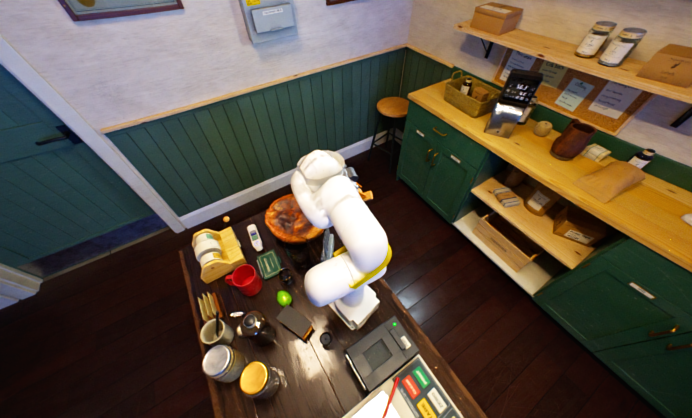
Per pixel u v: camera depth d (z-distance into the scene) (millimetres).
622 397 1475
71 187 1689
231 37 1535
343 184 535
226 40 1531
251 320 730
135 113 1521
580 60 1219
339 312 865
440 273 1947
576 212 1499
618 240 1185
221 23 1467
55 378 1575
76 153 1587
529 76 1266
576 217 1475
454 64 1960
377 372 681
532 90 1281
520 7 1471
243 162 2132
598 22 1172
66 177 1640
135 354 1635
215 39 1499
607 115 1344
